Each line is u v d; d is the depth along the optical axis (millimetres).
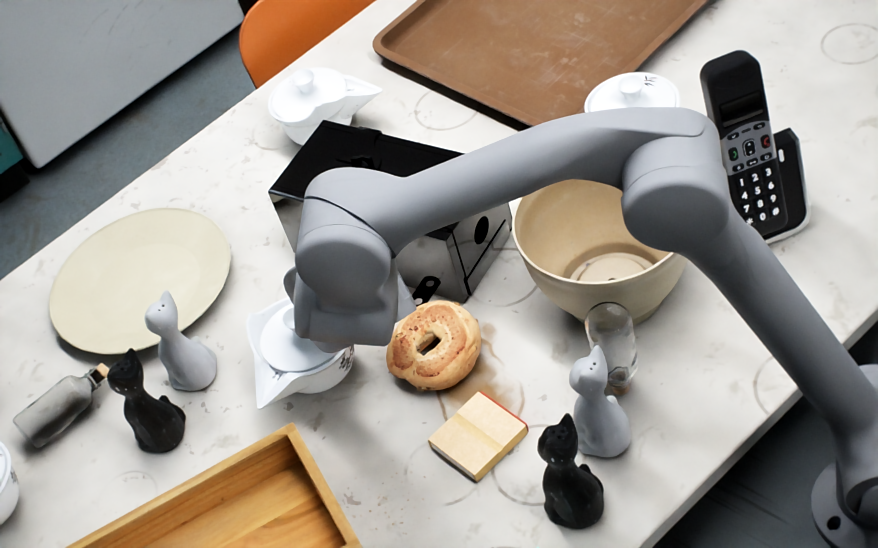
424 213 903
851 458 1061
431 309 1296
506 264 1355
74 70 2696
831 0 1500
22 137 2690
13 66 2602
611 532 1134
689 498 1143
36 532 1270
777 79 1438
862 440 1051
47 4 2589
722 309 1258
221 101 2828
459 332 1269
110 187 2728
